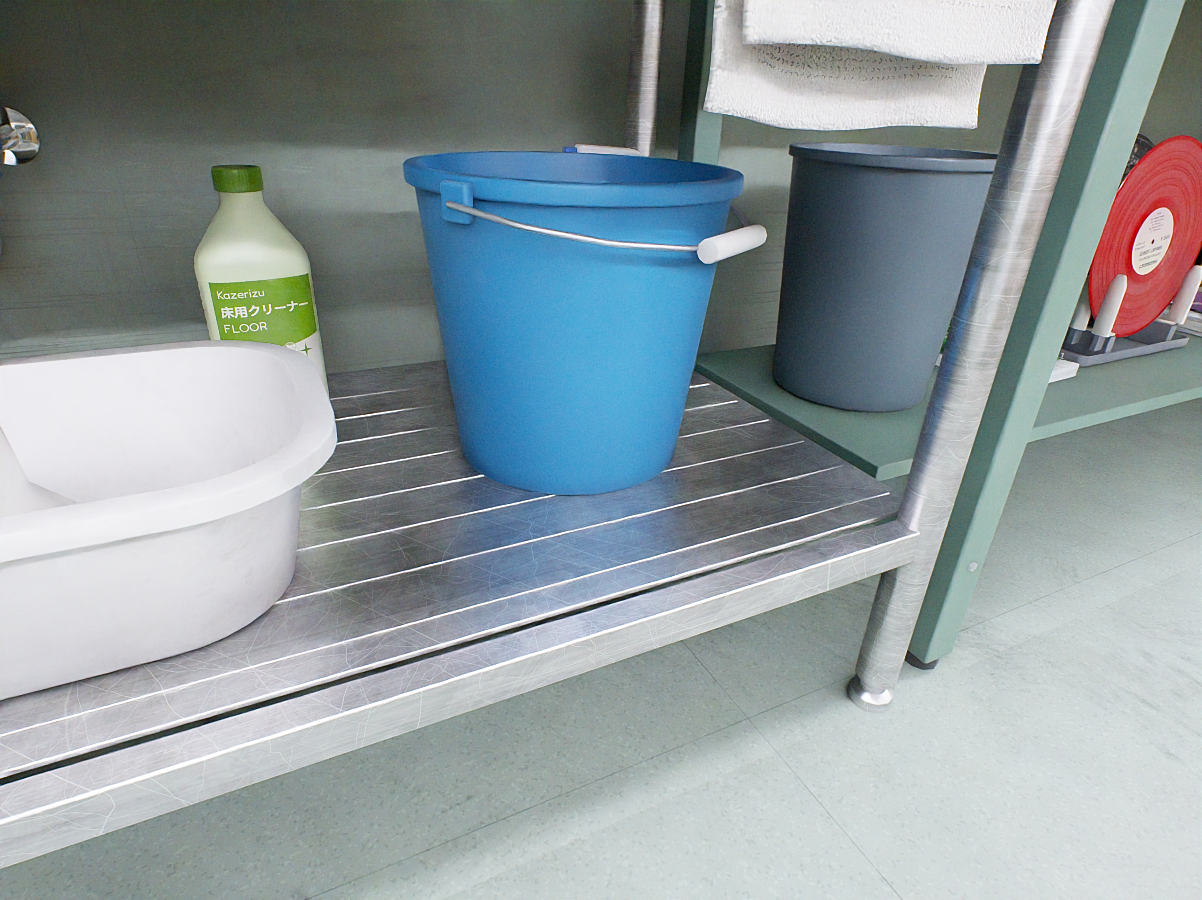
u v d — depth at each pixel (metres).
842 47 0.372
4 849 0.323
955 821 0.555
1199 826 0.560
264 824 0.531
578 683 0.670
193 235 0.746
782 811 0.557
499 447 0.577
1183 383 1.025
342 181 0.788
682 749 0.607
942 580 0.652
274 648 0.413
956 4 0.356
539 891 0.494
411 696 0.394
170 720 0.365
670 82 0.910
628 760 0.594
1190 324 1.260
